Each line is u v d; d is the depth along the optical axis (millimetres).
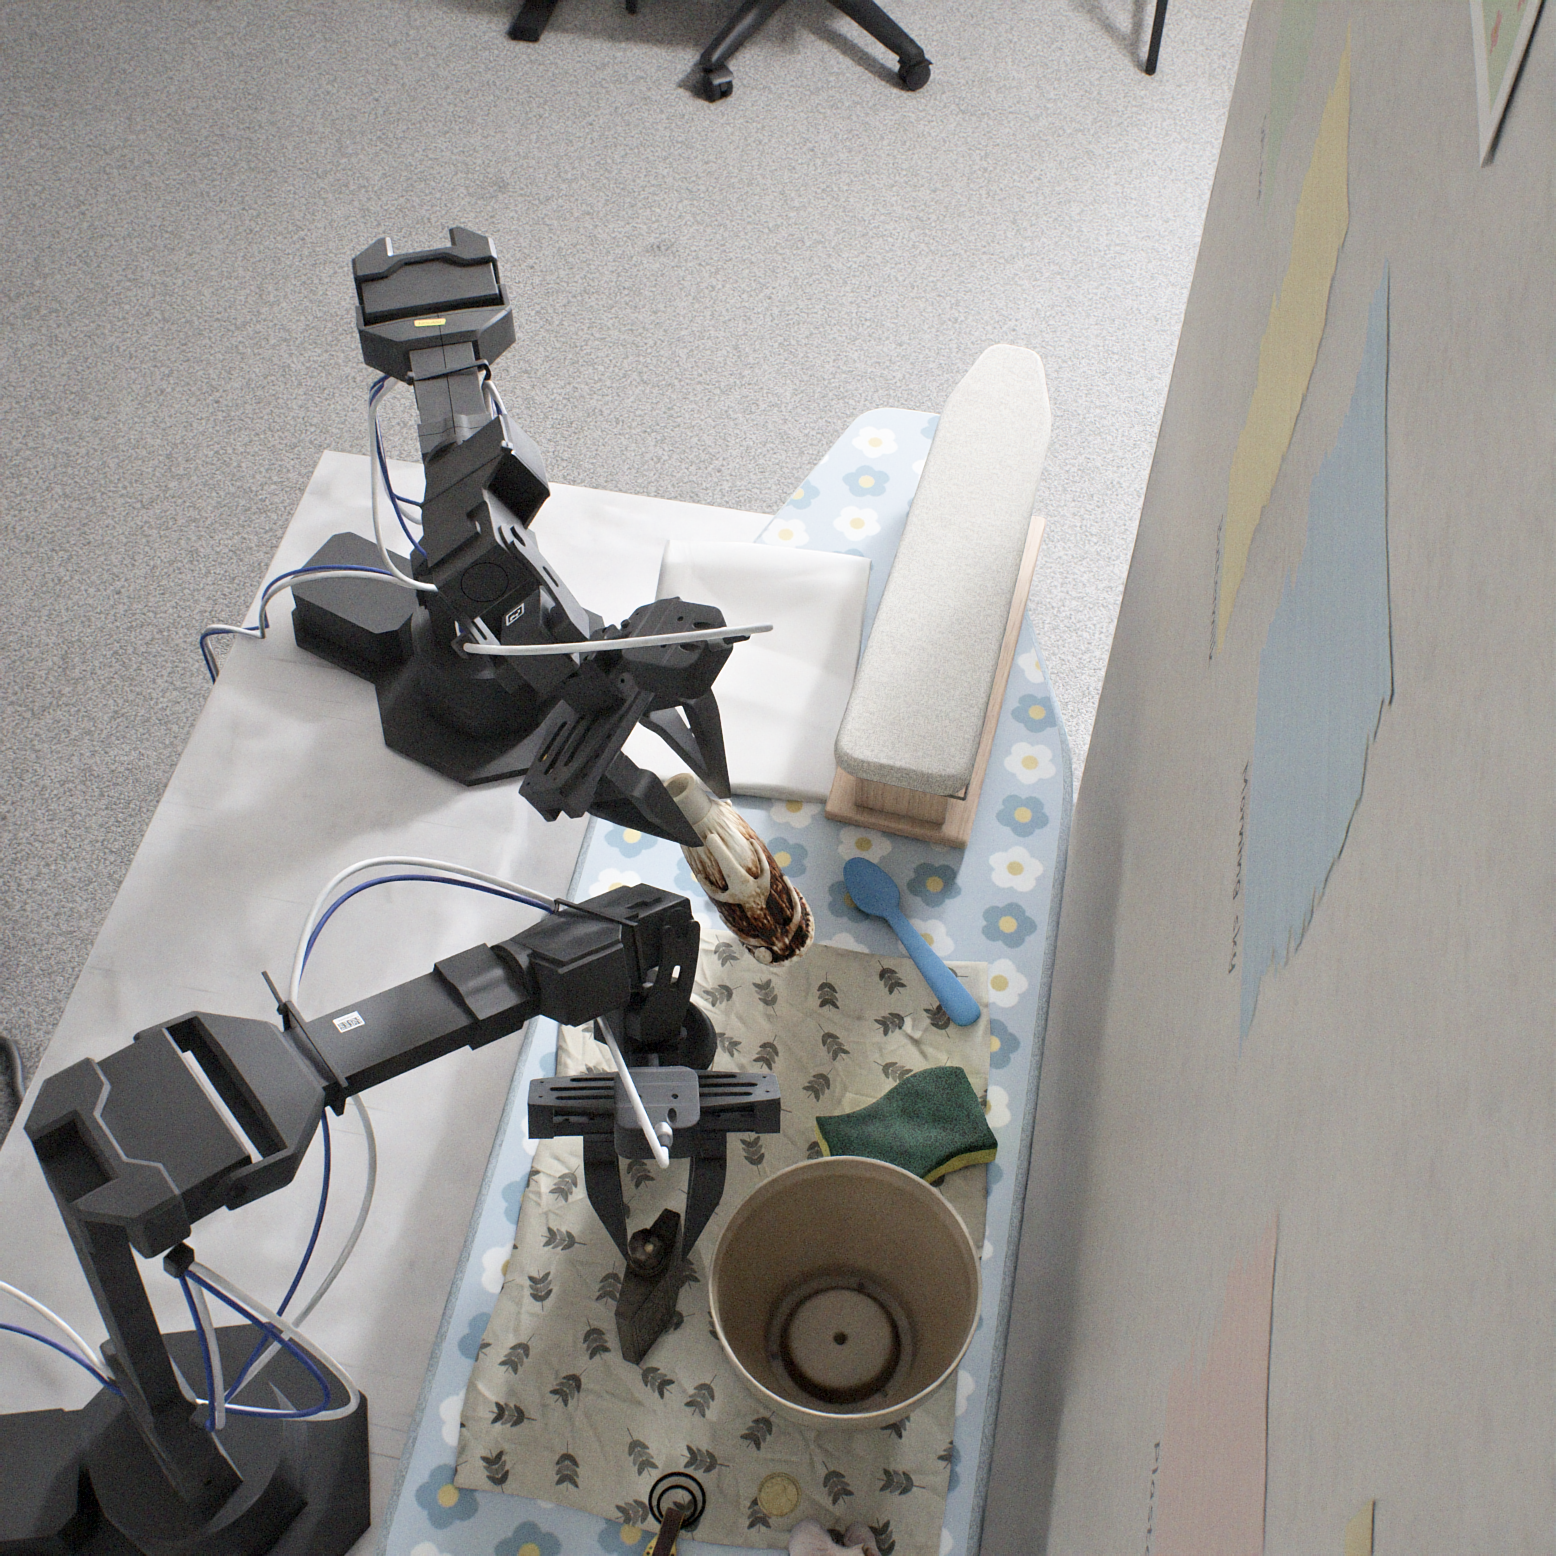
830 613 1556
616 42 3552
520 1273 1234
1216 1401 646
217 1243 1349
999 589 1445
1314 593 713
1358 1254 479
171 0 3637
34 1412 1221
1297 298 891
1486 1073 392
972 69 3509
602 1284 1231
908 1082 1288
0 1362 1295
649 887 1144
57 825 2503
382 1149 1393
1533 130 472
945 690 1387
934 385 3006
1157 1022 1021
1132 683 1608
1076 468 2901
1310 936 617
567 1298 1225
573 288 3137
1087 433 2945
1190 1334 731
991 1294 1230
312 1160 1388
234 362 3029
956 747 1357
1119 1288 997
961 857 1429
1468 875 432
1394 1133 463
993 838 1439
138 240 3208
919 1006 1353
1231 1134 713
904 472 1664
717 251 3194
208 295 3125
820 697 1513
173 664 2665
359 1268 1339
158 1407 1088
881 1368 1183
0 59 3524
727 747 1481
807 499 1644
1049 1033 2030
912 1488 1155
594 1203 1146
